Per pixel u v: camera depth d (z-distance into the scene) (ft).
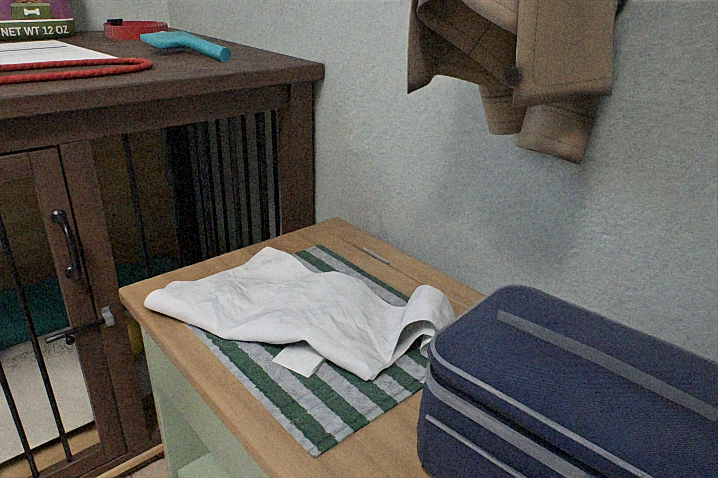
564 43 1.489
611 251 2.081
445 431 1.457
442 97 2.493
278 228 3.710
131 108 2.514
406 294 2.496
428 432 1.508
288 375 1.961
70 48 3.186
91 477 3.121
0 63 2.684
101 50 3.182
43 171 2.363
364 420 1.780
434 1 1.769
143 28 3.630
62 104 2.237
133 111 2.525
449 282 2.604
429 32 1.846
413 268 2.713
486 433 1.371
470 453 1.414
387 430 1.761
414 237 2.903
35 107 2.176
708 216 1.790
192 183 4.629
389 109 2.775
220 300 2.264
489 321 1.543
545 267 2.328
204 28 3.995
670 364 1.395
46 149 2.343
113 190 4.449
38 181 2.364
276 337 2.036
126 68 2.561
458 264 2.713
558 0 1.431
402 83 2.657
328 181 3.354
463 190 2.554
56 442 3.356
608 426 1.201
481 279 2.625
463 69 2.022
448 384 1.441
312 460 1.645
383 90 2.770
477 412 1.359
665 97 1.788
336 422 1.768
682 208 1.844
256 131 3.549
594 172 2.044
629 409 1.243
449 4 1.798
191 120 2.731
